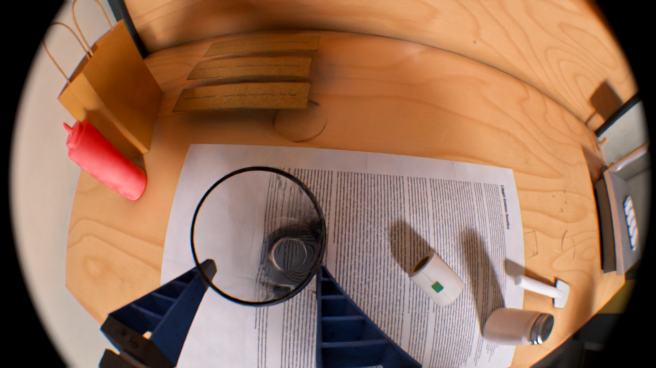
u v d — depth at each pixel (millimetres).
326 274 120
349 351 70
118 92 203
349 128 319
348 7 363
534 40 284
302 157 298
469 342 204
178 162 292
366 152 304
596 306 166
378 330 76
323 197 278
